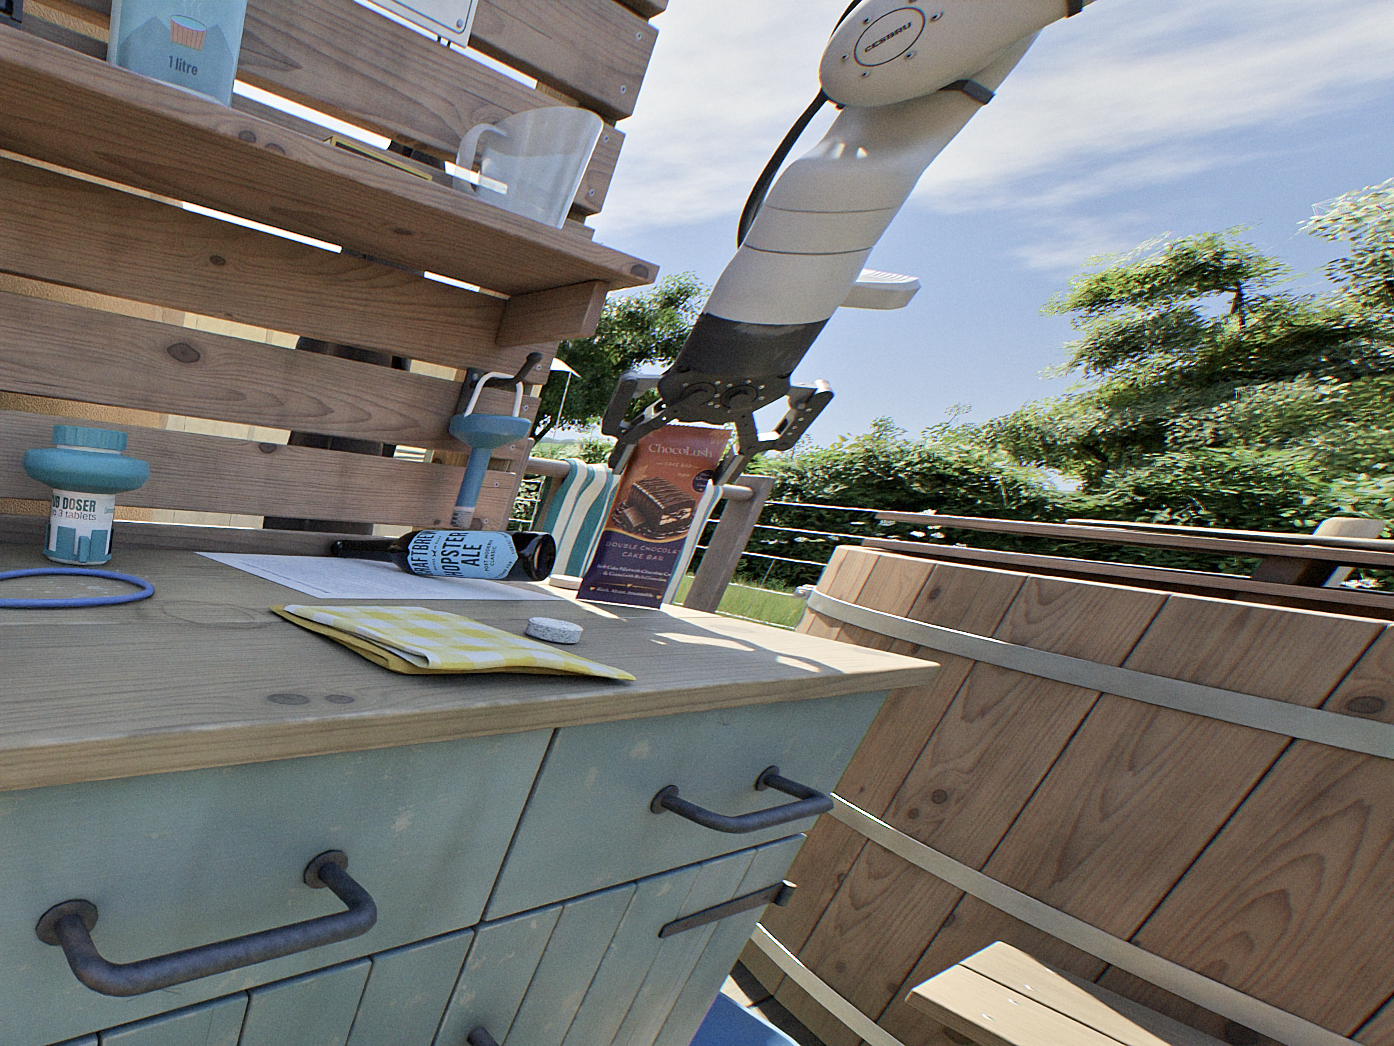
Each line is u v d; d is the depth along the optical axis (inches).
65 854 9.81
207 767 9.61
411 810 12.82
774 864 21.89
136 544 26.59
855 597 46.09
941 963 36.23
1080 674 32.39
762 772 18.75
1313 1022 26.00
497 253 24.18
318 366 26.89
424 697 11.60
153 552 25.83
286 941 10.16
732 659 17.37
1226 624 28.48
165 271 23.18
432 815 13.16
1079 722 32.32
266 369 26.03
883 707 41.45
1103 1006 28.61
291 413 27.18
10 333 21.93
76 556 20.94
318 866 12.18
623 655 16.50
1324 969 25.84
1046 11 12.29
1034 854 33.27
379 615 16.69
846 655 19.58
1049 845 32.81
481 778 13.37
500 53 25.32
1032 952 32.99
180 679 11.20
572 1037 20.39
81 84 15.95
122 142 18.61
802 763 19.70
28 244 21.21
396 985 15.04
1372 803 25.12
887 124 15.63
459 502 30.29
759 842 20.64
